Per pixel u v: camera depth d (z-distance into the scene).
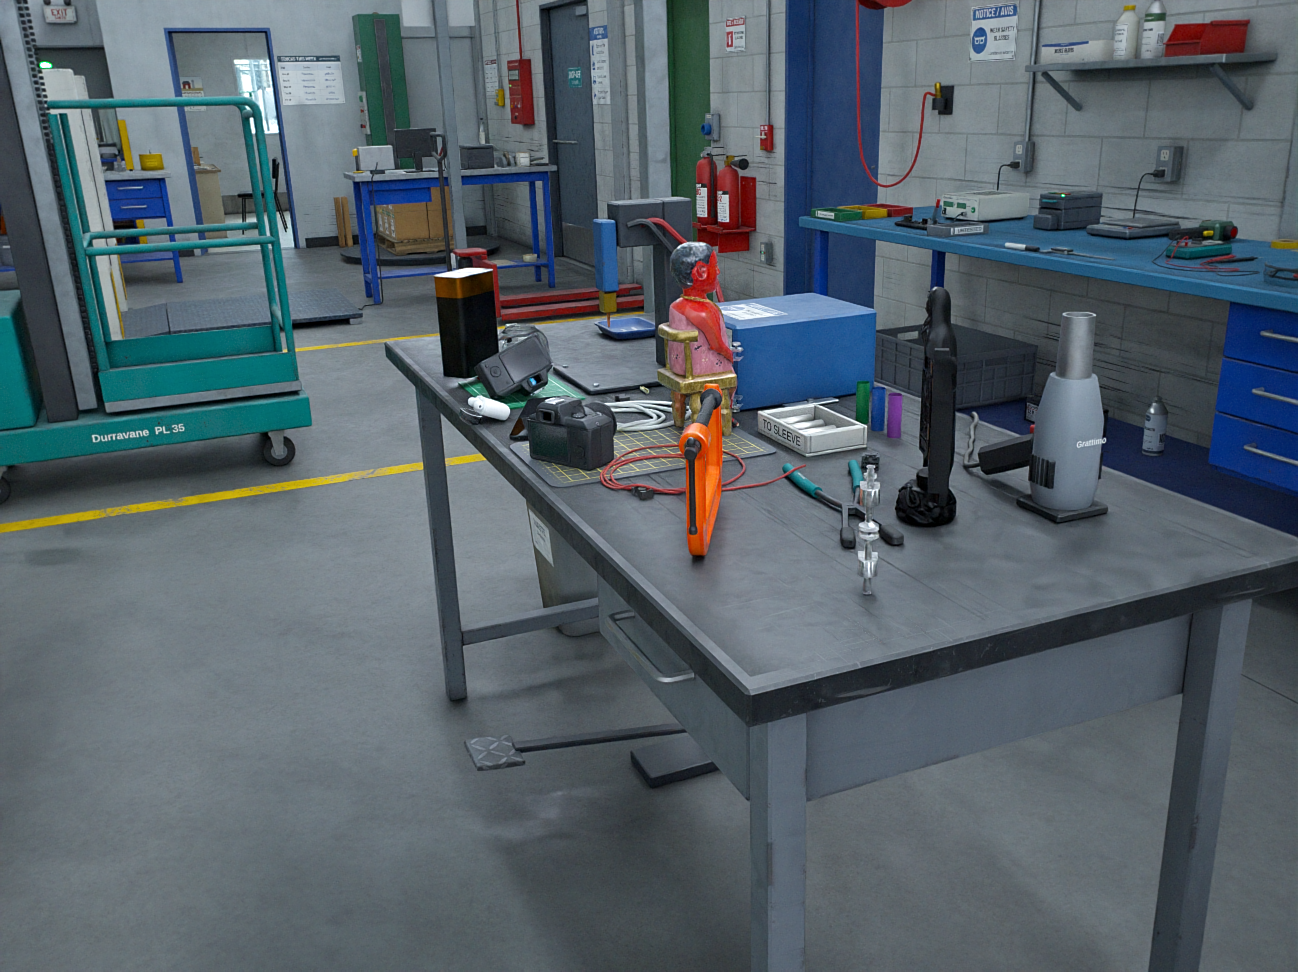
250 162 4.853
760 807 1.178
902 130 5.422
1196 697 1.408
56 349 4.268
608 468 1.656
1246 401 3.000
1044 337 4.748
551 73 10.065
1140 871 2.162
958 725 1.295
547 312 7.611
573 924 2.068
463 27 11.786
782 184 6.533
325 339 7.233
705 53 7.507
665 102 2.724
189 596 3.504
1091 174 4.378
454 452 4.841
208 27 10.893
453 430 5.163
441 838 2.319
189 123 15.155
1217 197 3.881
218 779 2.550
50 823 2.418
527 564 3.657
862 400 1.838
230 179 15.537
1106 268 3.305
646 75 2.688
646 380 2.134
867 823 2.322
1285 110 3.608
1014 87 4.689
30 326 4.214
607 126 8.872
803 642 1.130
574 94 9.660
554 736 2.671
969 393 4.478
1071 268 3.431
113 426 4.365
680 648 1.179
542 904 2.121
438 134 7.252
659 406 1.971
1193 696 1.412
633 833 2.313
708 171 7.033
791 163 6.464
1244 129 3.750
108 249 4.220
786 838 1.179
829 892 2.128
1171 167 3.979
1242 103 3.696
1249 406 2.994
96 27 14.454
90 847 2.335
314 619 3.319
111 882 2.227
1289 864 2.172
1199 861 1.468
